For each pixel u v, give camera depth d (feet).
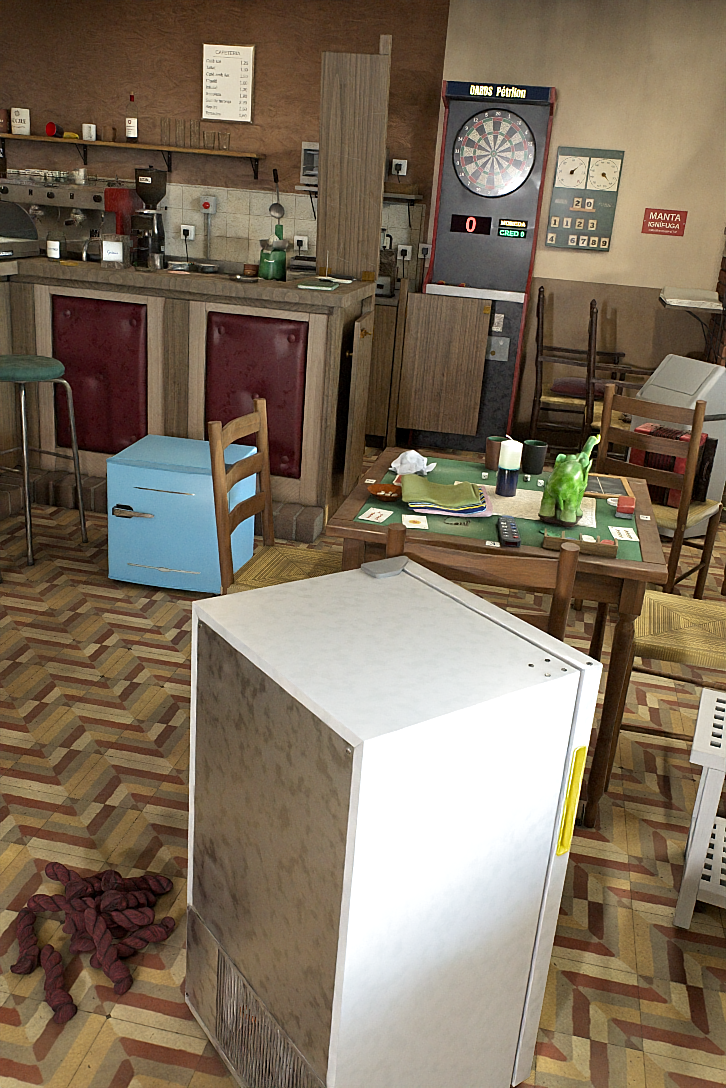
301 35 18.970
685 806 8.611
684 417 11.029
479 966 5.065
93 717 9.243
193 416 14.480
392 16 18.534
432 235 19.678
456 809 4.513
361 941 4.412
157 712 9.415
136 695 9.686
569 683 4.721
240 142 19.860
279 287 13.260
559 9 17.929
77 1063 5.700
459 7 18.253
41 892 6.995
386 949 4.542
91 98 20.189
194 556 11.870
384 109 13.967
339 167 14.449
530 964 5.367
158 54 19.633
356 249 14.923
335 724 4.160
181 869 7.334
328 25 18.814
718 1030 6.290
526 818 4.879
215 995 5.678
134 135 19.801
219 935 5.518
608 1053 6.051
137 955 6.506
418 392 18.760
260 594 5.319
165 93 19.851
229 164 20.047
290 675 4.477
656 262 18.984
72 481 14.782
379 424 19.112
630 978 6.652
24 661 10.168
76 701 9.494
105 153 20.498
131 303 14.159
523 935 5.225
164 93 19.855
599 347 19.720
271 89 19.406
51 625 10.996
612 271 19.202
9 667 10.024
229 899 5.332
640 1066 5.980
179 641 10.865
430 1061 5.081
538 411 18.604
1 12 20.001
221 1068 5.739
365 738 4.018
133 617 11.353
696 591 12.757
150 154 20.312
